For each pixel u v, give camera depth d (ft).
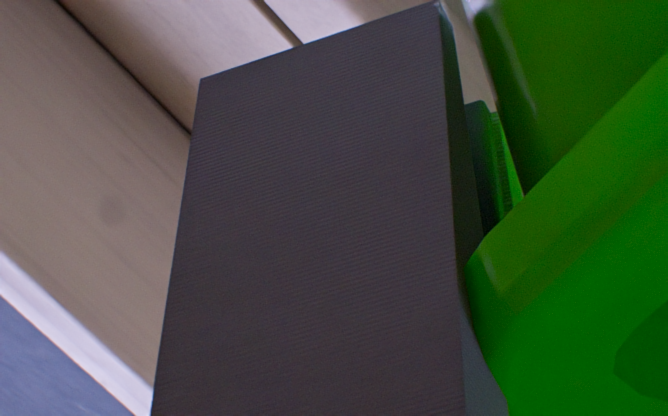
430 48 0.378
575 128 0.340
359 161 0.360
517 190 0.414
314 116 0.378
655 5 0.329
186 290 0.353
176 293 0.353
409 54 0.380
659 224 0.298
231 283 0.348
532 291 0.311
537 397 0.333
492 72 0.373
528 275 0.311
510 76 0.365
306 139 0.373
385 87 0.375
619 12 0.338
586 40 0.344
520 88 0.360
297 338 0.328
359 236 0.342
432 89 0.367
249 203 0.365
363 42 0.391
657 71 0.294
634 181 0.294
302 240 0.349
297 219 0.354
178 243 0.365
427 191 0.344
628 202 0.295
